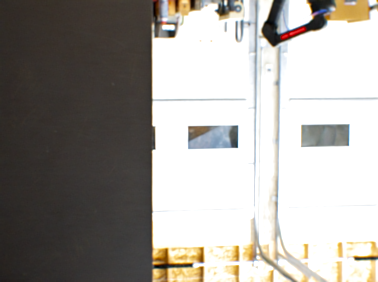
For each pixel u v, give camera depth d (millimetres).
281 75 9653
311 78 9774
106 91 1476
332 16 4723
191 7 7140
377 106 9955
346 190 9975
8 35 1437
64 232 1484
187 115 9538
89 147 1479
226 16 7122
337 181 9944
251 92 9653
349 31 9810
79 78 1466
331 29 9768
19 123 1453
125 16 1471
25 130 1456
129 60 1479
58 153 1470
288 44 9686
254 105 9752
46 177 1470
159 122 9484
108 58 1472
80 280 1497
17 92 1448
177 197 9599
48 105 1460
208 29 9497
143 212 1507
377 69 9915
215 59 9542
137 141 1494
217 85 9573
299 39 9705
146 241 1513
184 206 9622
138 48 1480
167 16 7001
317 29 4112
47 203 1474
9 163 1456
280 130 9708
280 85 9661
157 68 9427
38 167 1466
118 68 1477
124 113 1486
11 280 1474
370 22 9848
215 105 9589
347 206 9987
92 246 1496
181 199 9610
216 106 9592
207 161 9628
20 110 1452
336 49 9800
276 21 4203
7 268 1471
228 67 9577
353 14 4737
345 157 9937
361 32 9839
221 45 9541
